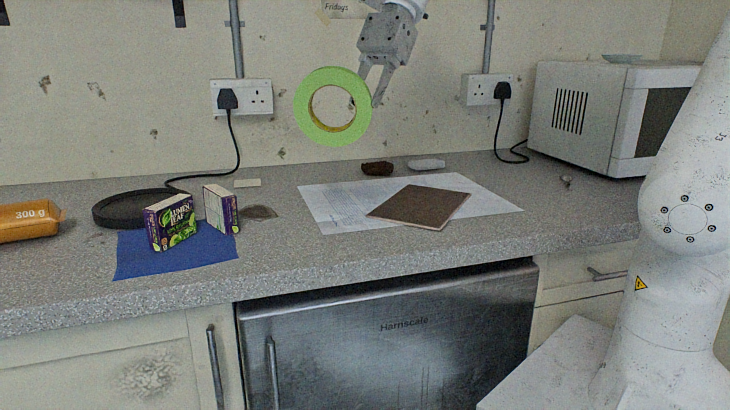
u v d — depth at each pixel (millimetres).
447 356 845
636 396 591
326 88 1225
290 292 699
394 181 1112
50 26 997
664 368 571
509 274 825
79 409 709
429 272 815
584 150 1185
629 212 924
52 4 985
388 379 820
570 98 1213
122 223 819
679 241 463
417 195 997
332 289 758
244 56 1136
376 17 765
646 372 584
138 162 1144
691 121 483
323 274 705
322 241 784
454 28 1277
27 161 1070
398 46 740
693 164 456
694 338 551
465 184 1092
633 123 1057
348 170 1205
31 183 1083
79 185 1071
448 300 800
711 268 549
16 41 987
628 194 1031
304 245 768
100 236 798
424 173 1182
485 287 816
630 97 1034
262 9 1113
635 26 1458
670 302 546
